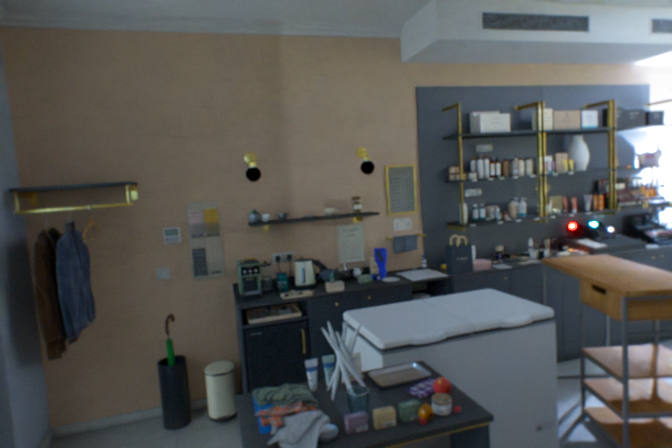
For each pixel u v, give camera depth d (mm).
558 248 4118
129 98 3166
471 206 3972
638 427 2725
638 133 4435
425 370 1977
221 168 3373
